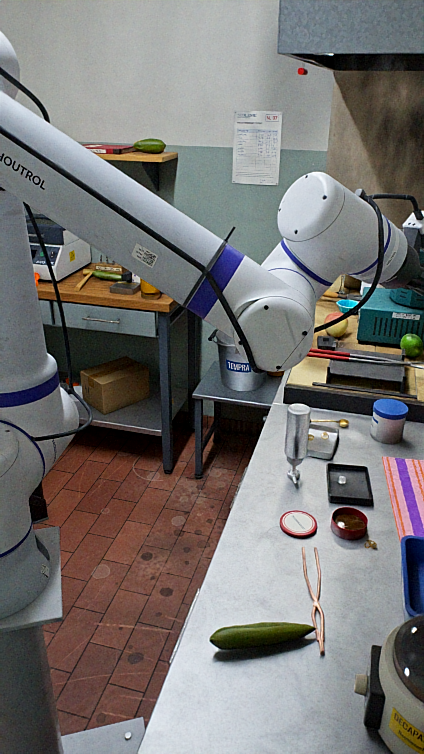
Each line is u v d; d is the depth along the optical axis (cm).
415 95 228.8
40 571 100.3
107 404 284.6
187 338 302.7
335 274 83.7
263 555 111.8
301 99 240.6
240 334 71.0
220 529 248.2
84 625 203.1
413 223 92.8
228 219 270.2
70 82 262.4
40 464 100.6
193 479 279.7
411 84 227.6
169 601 213.1
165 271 71.1
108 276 266.6
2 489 89.5
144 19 243.3
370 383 163.5
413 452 144.3
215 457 296.6
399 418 144.0
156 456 296.7
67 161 68.7
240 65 241.2
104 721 172.5
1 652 103.0
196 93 250.4
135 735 167.6
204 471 285.7
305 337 70.8
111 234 70.2
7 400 98.3
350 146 242.8
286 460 140.5
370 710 78.1
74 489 271.6
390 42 119.1
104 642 197.0
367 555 112.1
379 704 77.1
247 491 129.5
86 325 257.0
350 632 96.2
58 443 107.2
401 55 222.9
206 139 257.4
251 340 72.1
